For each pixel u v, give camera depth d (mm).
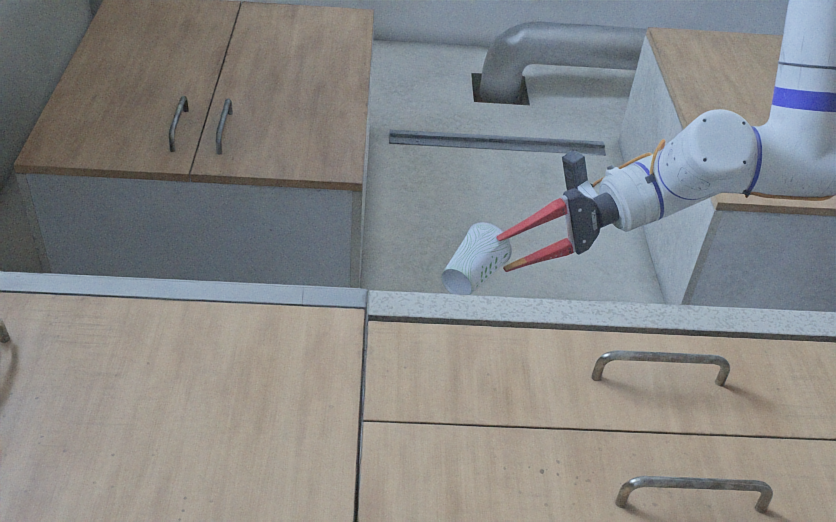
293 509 792
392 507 800
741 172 1283
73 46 2436
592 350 957
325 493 806
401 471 829
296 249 1694
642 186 1421
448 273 1391
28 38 2125
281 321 957
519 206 2100
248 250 1695
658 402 911
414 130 2300
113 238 1674
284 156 1637
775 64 2018
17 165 1567
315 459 832
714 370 948
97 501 784
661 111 1973
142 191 1603
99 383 879
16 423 838
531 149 2271
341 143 1679
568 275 1937
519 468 840
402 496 809
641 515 812
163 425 848
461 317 981
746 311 1019
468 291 1390
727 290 1768
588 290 1906
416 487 817
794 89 1306
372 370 915
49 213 1635
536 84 2507
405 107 2376
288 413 868
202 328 942
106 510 779
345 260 1712
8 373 881
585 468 845
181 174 1581
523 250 1987
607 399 909
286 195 1611
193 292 978
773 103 1347
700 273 1738
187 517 779
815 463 868
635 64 2373
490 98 2445
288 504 795
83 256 1703
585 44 2341
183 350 918
